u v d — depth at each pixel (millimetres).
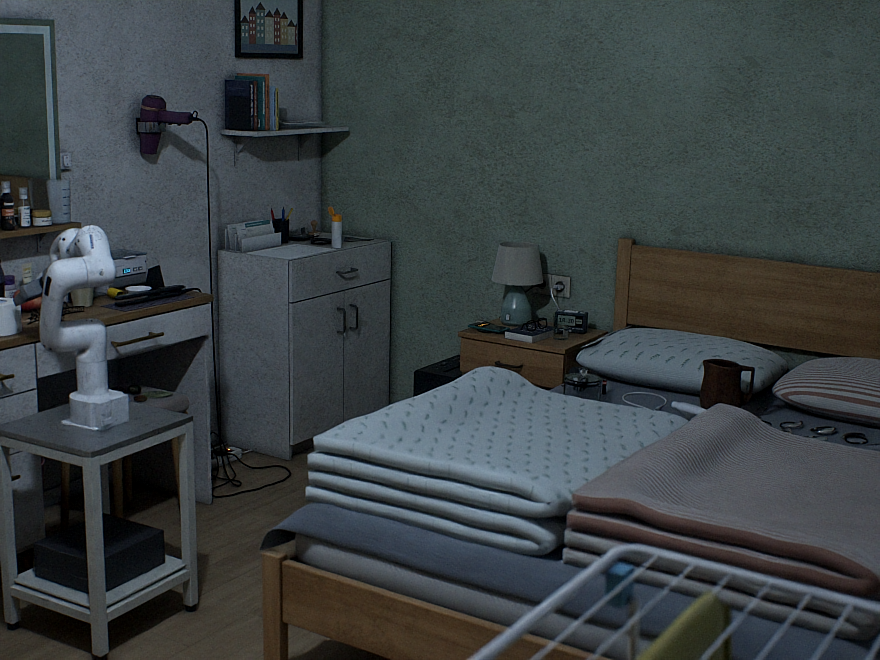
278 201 5003
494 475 2680
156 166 4390
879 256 4008
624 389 4021
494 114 4706
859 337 4047
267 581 2929
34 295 3276
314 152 5158
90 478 2992
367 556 2798
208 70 4545
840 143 4010
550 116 4576
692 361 3917
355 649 3226
